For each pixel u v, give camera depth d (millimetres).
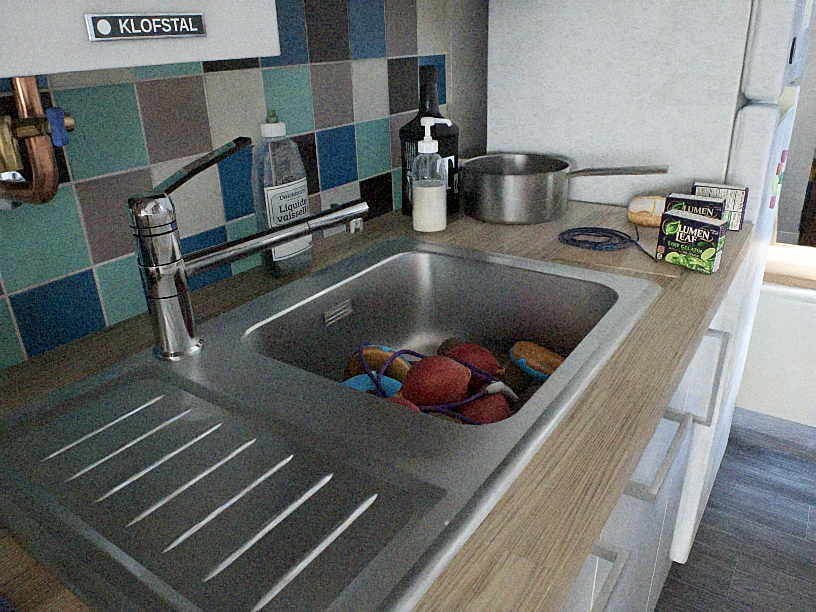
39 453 531
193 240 840
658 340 676
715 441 1356
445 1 1216
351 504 462
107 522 451
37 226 665
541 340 902
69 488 487
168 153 781
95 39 314
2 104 610
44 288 685
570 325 869
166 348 664
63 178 677
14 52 285
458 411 747
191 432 554
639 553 837
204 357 672
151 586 388
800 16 1055
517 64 1232
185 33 355
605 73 1141
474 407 727
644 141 1144
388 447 514
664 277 845
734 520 1623
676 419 701
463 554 408
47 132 485
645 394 578
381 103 1115
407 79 1165
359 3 1012
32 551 416
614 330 695
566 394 576
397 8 1096
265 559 414
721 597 1402
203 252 670
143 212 603
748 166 1058
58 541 425
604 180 1214
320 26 951
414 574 389
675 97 1087
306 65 947
